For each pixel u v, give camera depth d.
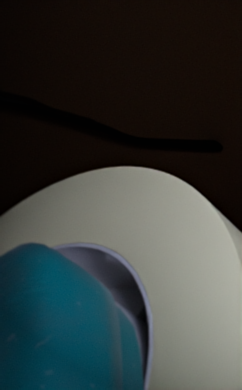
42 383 0.053
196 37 0.353
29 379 0.053
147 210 0.082
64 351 0.056
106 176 0.090
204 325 0.068
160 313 0.072
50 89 0.370
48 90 0.370
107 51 0.358
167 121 0.381
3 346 0.057
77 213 0.089
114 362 0.059
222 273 0.071
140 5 0.344
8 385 0.054
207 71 0.364
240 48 0.356
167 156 0.393
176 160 0.395
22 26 0.350
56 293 0.060
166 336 0.070
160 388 0.066
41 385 0.053
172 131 0.384
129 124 0.382
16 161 0.396
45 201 0.094
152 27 0.350
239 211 0.415
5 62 0.361
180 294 0.072
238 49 0.357
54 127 0.383
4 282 0.065
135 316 0.082
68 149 0.391
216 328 0.067
